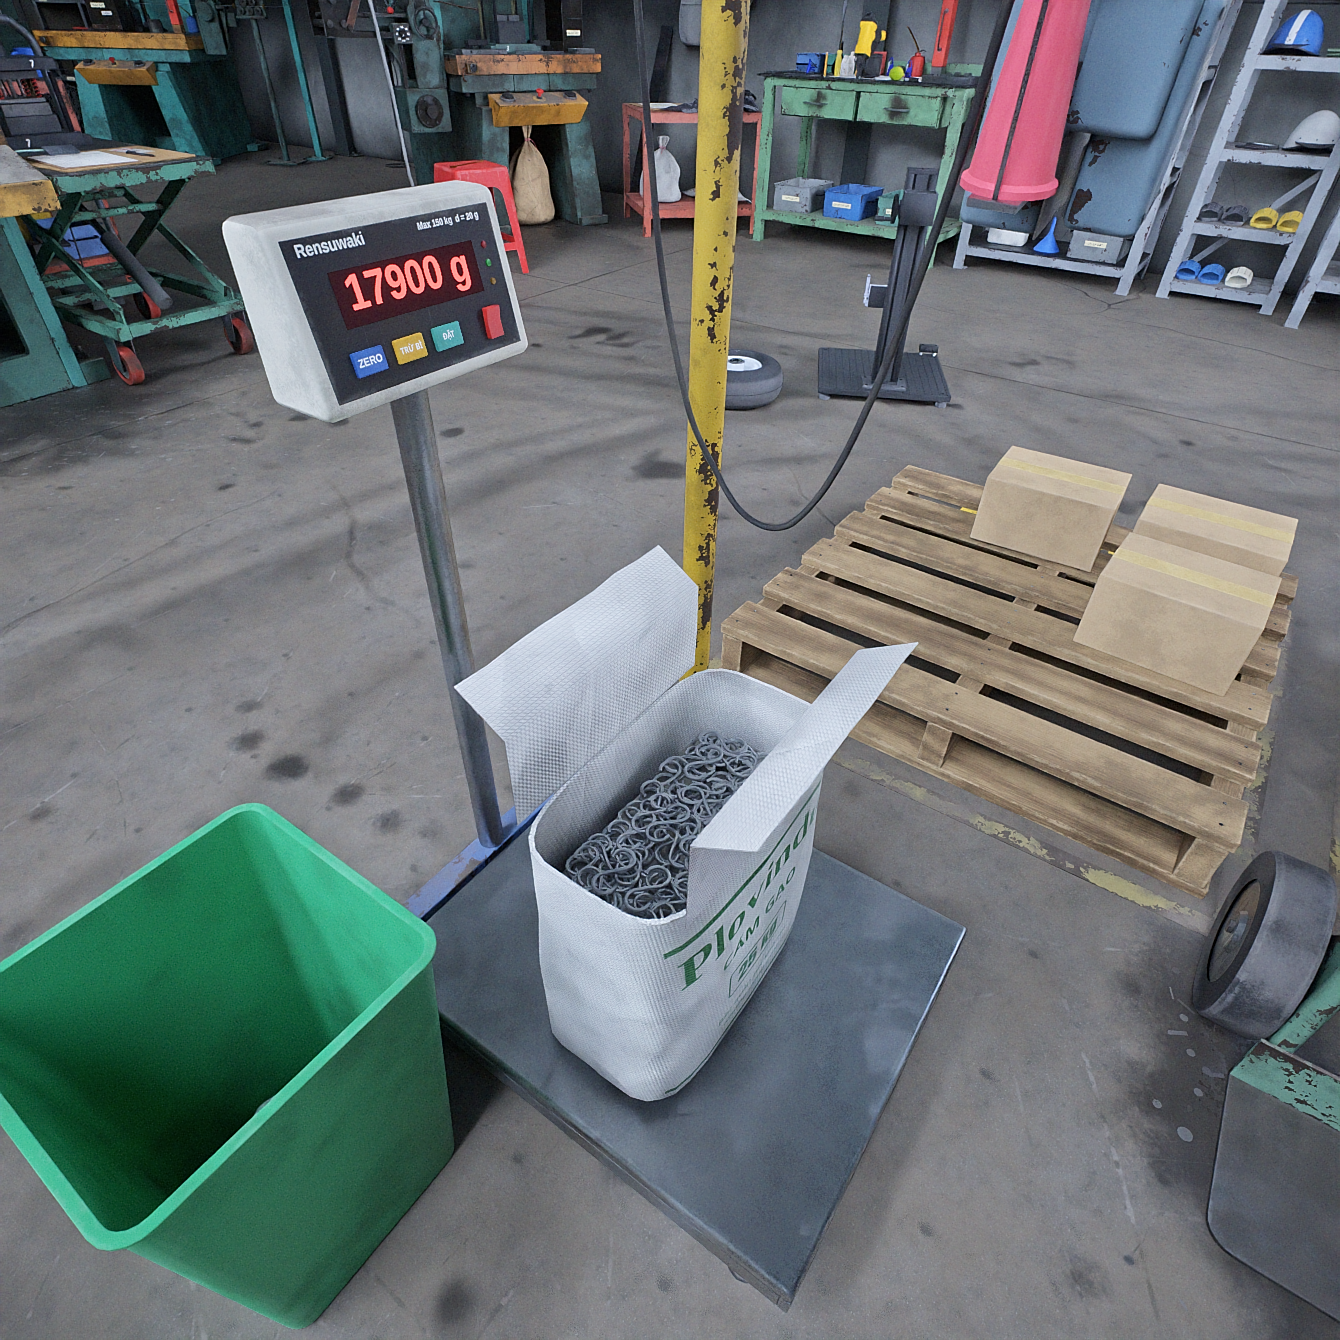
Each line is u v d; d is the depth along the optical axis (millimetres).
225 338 3245
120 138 6617
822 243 4785
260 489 2248
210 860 806
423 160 5271
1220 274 3876
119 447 2441
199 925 820
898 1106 1007
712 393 1024
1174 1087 1031
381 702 1572
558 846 824
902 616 1596
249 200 5493
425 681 1623
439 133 4947
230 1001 884
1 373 2625
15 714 1527
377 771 1431
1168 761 1486
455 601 946
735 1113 902
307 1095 632
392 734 1504
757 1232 815
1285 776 1461
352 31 4053
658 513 2182
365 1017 650
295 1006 967
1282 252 4015
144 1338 820
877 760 1474
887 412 2767
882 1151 967
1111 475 1763
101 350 3108
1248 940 992
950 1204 925
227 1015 887
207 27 6194
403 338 721
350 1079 676
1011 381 3025
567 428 2612
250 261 634
